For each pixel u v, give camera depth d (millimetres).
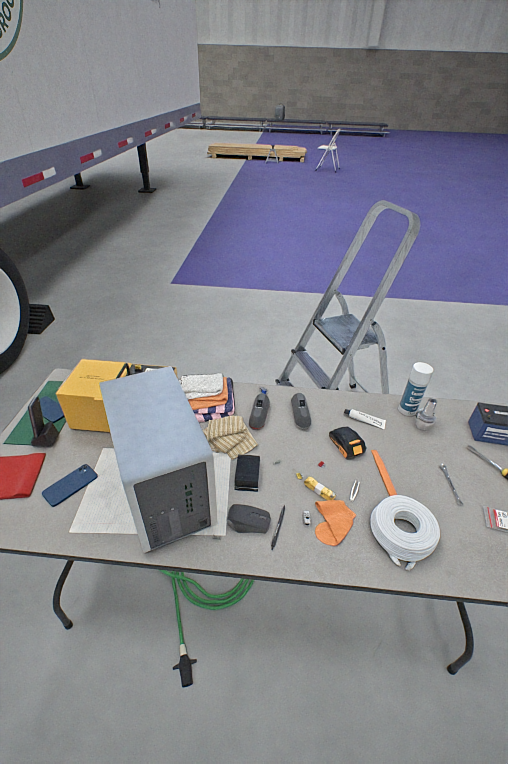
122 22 3996
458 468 1234
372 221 1884
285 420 1385
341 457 1257
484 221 5964
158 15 4975
